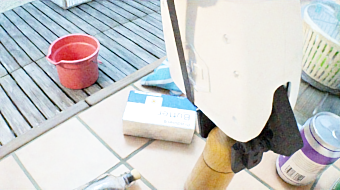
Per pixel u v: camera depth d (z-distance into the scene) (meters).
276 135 0.162
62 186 0.326
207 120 0.252
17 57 1.818
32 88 1.621
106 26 2.191
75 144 0.373
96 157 0.363
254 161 0.221
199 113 0.243
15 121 1.429
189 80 0.192
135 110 0.378
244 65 0.128
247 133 0.158
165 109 0.385
